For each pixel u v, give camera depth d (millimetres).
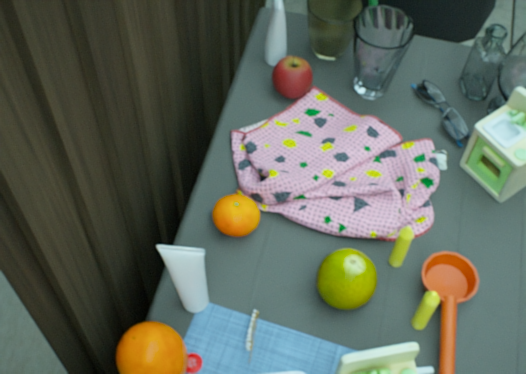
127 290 1081
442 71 1101
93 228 860
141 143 1012
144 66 933
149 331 754
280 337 842
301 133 1005
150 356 739
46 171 707
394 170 977
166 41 993
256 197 925
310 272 894
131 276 1100
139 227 1054
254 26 1148
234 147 990
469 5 1862
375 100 1062
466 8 1866
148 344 743
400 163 977
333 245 917
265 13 1163
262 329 847
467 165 984
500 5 2056
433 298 787
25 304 720
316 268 898
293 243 917
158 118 1063
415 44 1133
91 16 716
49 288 790
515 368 830
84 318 900
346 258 823
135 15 856
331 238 922
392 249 917
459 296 866
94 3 722
